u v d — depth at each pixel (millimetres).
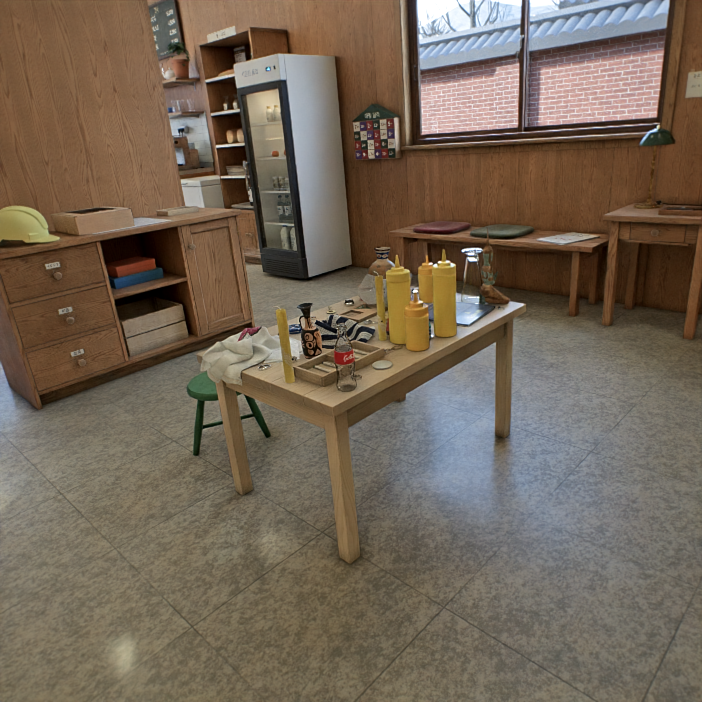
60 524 1826
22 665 1327
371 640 1316
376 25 4063
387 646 1298
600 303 3506
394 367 1514
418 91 4095
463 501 1774
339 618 1383
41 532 1795
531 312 3448
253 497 1882
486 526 1656
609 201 3332
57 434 2422
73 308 2694
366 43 4173
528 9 3422
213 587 1513
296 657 1289
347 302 2087
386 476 1935
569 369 2632
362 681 1220
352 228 4888
